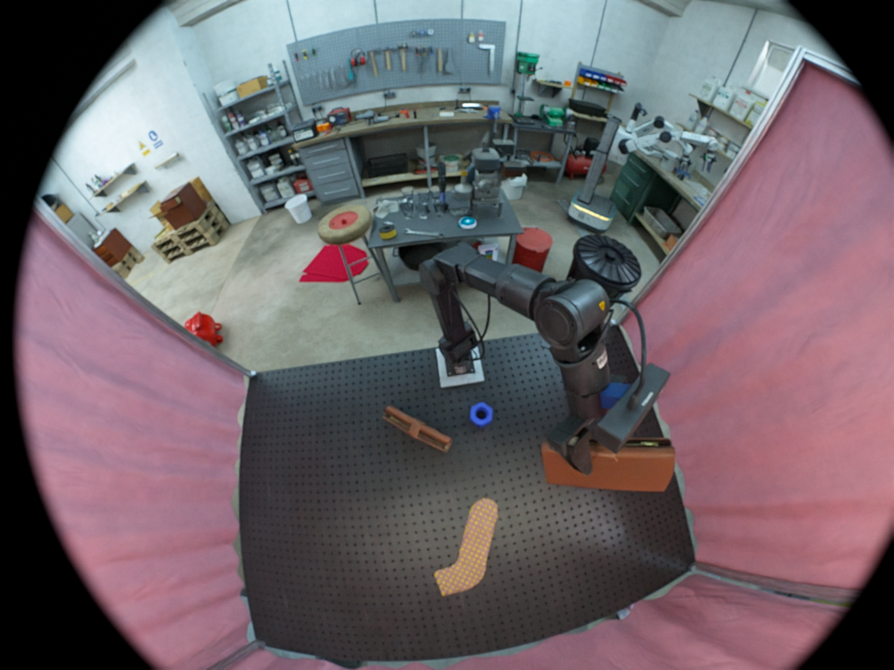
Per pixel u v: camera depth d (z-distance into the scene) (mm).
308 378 757
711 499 490
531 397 764
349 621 415
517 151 2996
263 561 460
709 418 549
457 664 370
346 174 2432
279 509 549
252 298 1999
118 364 266
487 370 803
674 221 2482
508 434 708
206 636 200
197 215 2063
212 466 498
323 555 504
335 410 714
